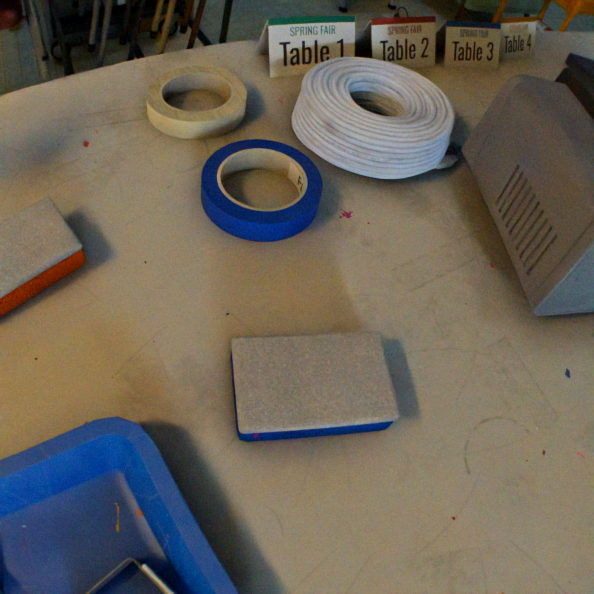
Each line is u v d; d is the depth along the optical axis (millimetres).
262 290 407
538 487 342
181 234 426
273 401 325
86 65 1769
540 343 420
